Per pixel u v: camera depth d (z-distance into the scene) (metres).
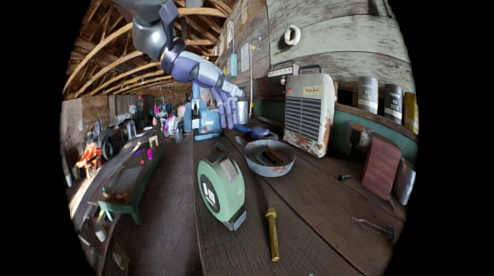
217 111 0.506
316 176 0.205
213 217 0.144
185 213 1.083
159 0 0.070
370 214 0.056
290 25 0.507
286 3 0.471
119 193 0.626
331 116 0.257
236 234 0.121
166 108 10.738
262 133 0.411
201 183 0.148
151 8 0.069
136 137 3.801
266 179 0.224
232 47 1.443
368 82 0.136
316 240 0.088
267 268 0.078
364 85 0.156
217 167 0.126
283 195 0.177
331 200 0.134
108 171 1.181
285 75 0.540
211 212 0.152
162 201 1.155
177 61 0.155
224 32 1.933
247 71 1.122
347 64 0.255
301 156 0.297
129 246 0.407
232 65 1.345
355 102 0.262
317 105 0.254
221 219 0.128
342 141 0.270
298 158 0.289
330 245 0.073
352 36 0.183
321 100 0.242
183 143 3.132
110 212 0.464
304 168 0.241
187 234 0.850
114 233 0.227
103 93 2.030
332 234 0.083
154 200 1.124
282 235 0.112
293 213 0.139
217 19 1.809
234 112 0.255
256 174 0.242
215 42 2.504
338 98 0.400
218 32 2.046
